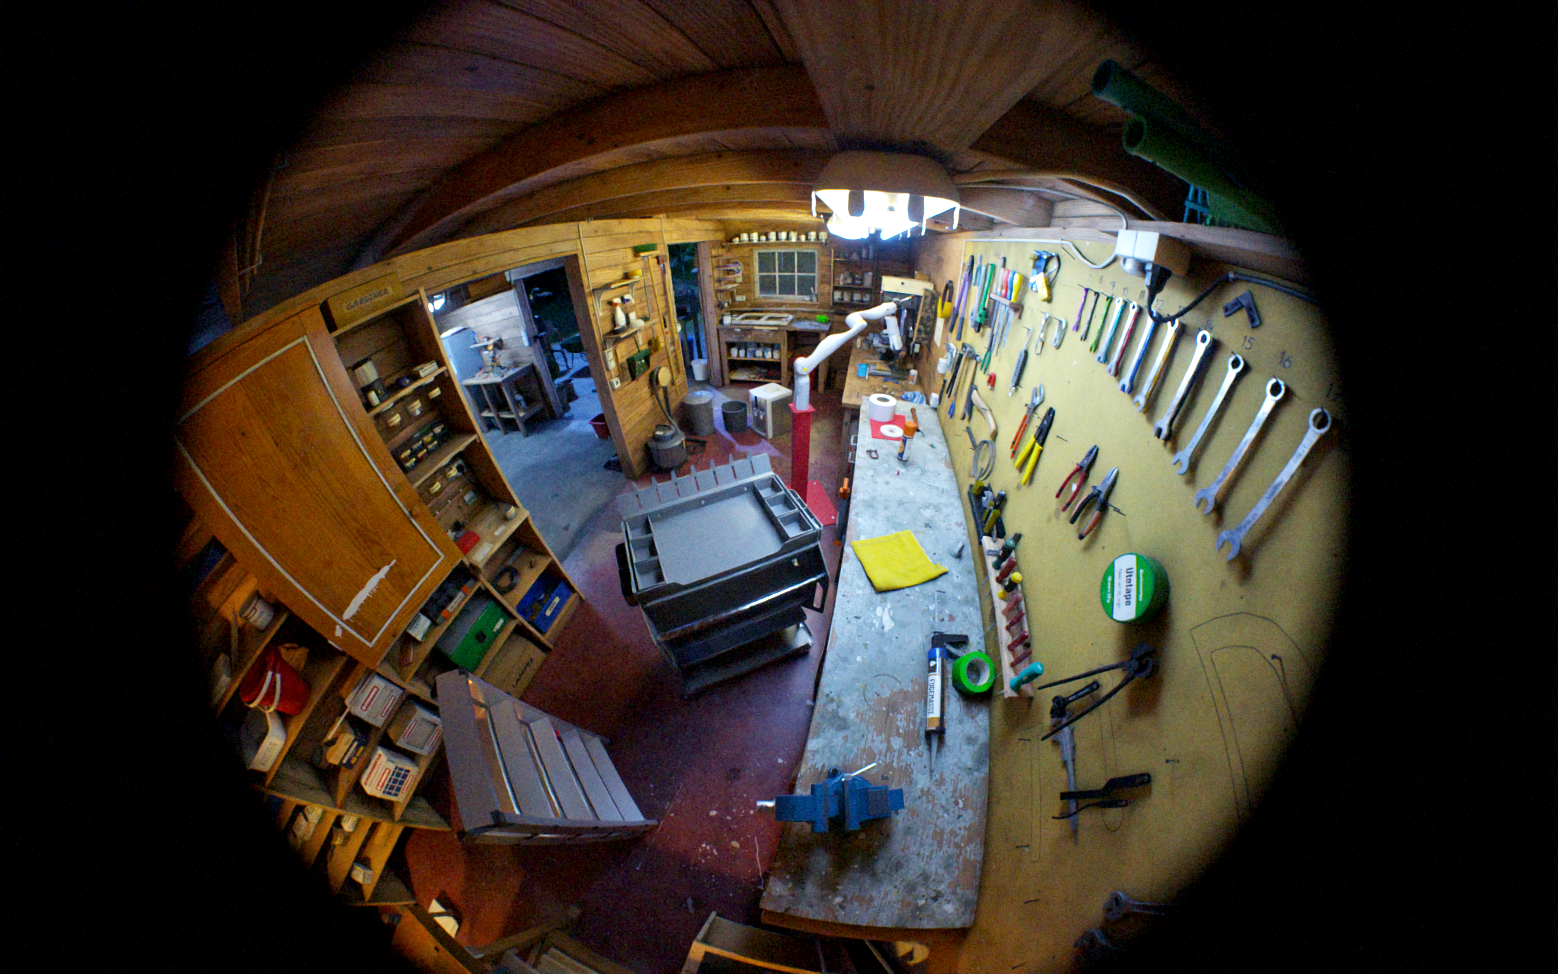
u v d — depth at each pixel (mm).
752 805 1173
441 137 282
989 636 824
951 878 379
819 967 512
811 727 720
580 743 1051
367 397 707
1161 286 235
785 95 334
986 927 244
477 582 1274
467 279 1142
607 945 565
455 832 805
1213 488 203
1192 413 246
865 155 343
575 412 4372
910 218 397
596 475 3180
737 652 1701
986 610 890
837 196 497
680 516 1320
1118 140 192
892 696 762
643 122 395
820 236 3411
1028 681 508
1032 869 262
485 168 465
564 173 847
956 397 1537
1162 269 219
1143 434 355
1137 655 272
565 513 2764
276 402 367
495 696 732
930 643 866
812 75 167
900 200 469
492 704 736
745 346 4584
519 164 461
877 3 66
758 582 1364
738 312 4471
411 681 871
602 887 796
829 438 3511
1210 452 215
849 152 348
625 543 1141
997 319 1018
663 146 737
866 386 2445
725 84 332
